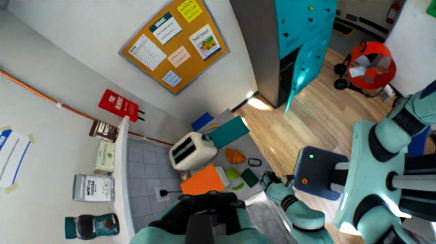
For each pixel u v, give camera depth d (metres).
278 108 1.470
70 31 0.260
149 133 0.772
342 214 0.193
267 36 0.619
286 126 1.322
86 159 0.288
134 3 0.391
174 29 0.630
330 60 1.252
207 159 0.651
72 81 0.343
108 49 0.504
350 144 0.798
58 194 0.119
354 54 0.649
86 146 0.315
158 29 0.582
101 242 0.140
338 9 1.092
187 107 1.289
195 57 0.870
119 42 0.517
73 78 0.353
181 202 0.101
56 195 0.111
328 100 1.123
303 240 0.114
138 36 0.552
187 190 0.541
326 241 0.080
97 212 0.206
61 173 0.165
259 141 1.427
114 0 0.313
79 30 0.299
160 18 0.533
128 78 0.733
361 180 0.194
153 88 0.915
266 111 1.544
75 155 0.250
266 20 0.507
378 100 0.656
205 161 0.660
